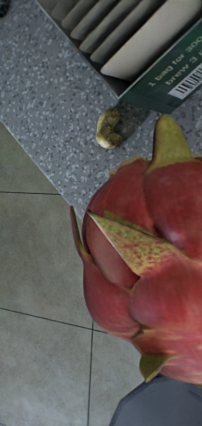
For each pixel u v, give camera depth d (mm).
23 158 1571
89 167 309
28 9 336
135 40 213
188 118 270
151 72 227
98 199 184
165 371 178
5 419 1631
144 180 175
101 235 174
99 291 177
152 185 170
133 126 290
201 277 156
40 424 1543
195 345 162
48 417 1524
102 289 176
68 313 1474
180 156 177
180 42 217
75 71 314
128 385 1357
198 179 164
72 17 233
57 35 322
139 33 210
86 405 1440
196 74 250
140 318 166
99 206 180
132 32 220
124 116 294
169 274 158
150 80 233
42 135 330
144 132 286
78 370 1455
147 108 257
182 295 155
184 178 166
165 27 213
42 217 1528
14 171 1594
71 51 316
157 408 1012
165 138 177
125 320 175
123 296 170
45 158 329
